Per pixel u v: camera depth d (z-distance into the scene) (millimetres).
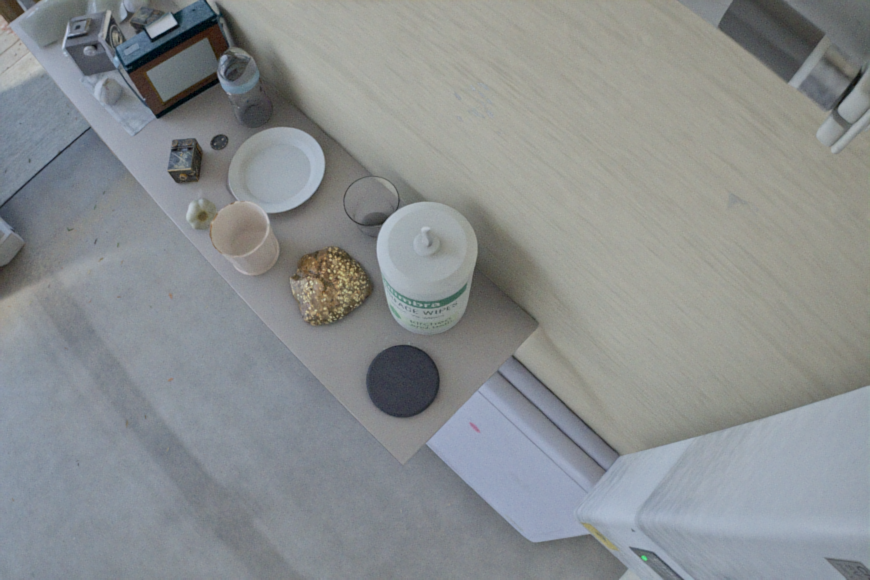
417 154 777
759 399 561
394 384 841
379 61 661
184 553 1625
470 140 643
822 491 312
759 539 361
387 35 604
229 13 910
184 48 908
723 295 493
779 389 520
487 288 906
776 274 420
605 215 551
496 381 1090
